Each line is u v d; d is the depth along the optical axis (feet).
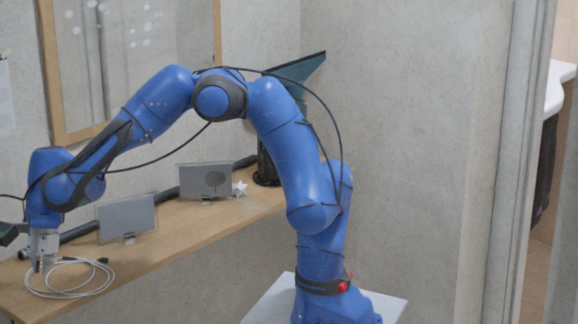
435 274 9.750
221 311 10.417
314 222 6.635
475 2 8.419
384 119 9.584
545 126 11.656
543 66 8.962
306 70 9.594
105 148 6.691
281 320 7.433
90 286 7.657
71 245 8.273
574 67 12.763
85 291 7.588
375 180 9.931
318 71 10.022
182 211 8.873
